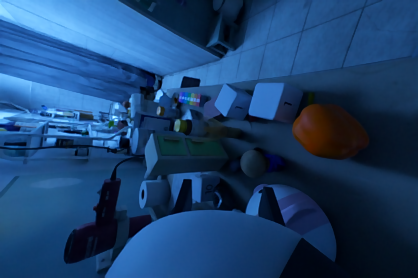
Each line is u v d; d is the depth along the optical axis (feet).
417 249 0.754
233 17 5.976
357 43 3.408
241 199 1.421
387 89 0.835
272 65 4.755
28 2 6.365
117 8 4.994
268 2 5.140
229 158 1.580
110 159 4.674
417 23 2.952
